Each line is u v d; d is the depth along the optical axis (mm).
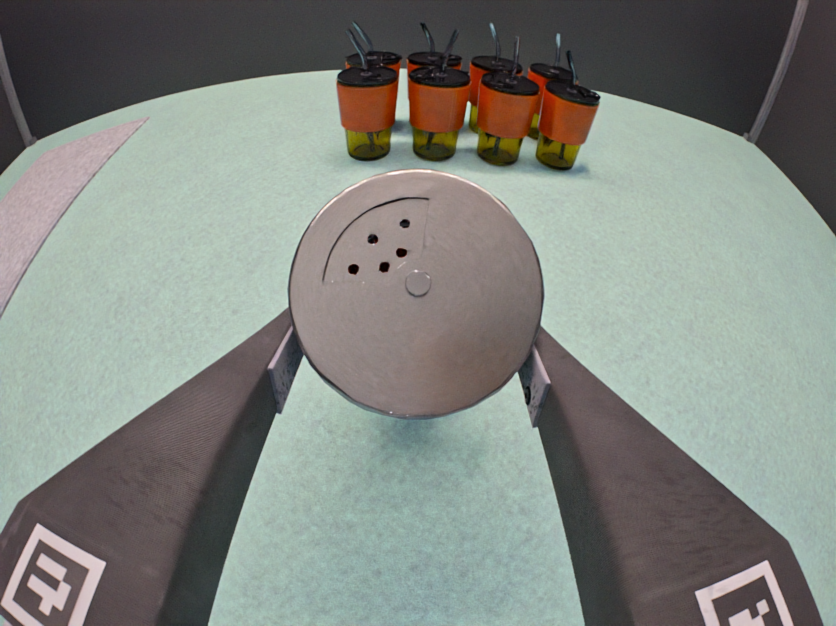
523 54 600
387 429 228
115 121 533
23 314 251
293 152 415
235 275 295
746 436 226
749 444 221
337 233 92
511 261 94
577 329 281
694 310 302
